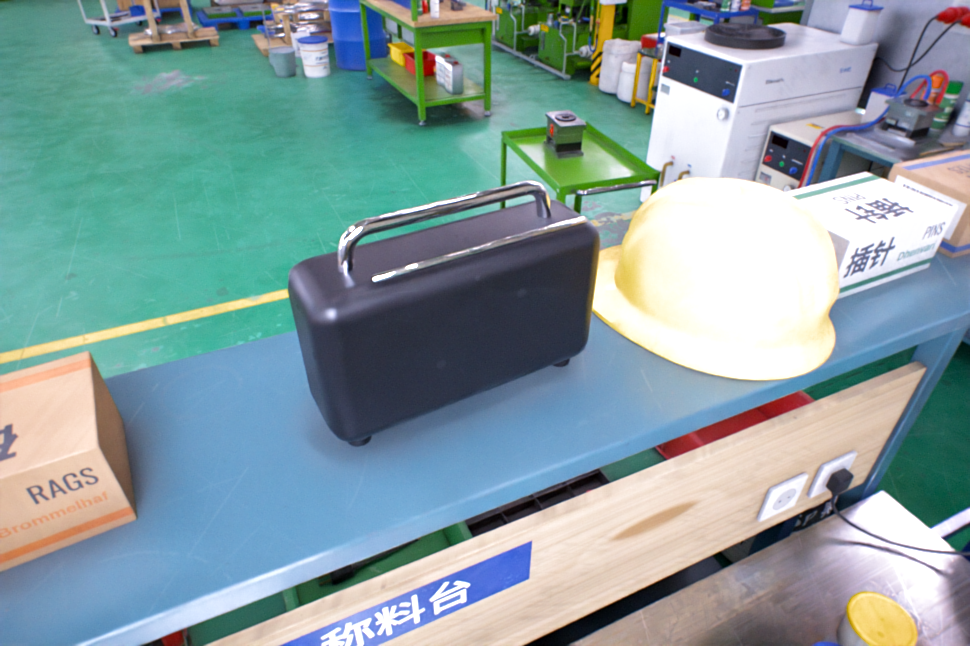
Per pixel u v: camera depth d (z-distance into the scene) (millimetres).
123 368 2739
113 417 505
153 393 580
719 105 3132
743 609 1041
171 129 5236
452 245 491
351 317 438
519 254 493
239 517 469
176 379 595
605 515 858
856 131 2878
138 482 496
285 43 7333
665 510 927
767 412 1388
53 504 426
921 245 727
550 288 524
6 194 4191
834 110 3350
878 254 695
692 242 587
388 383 487
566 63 6539
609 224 3855
